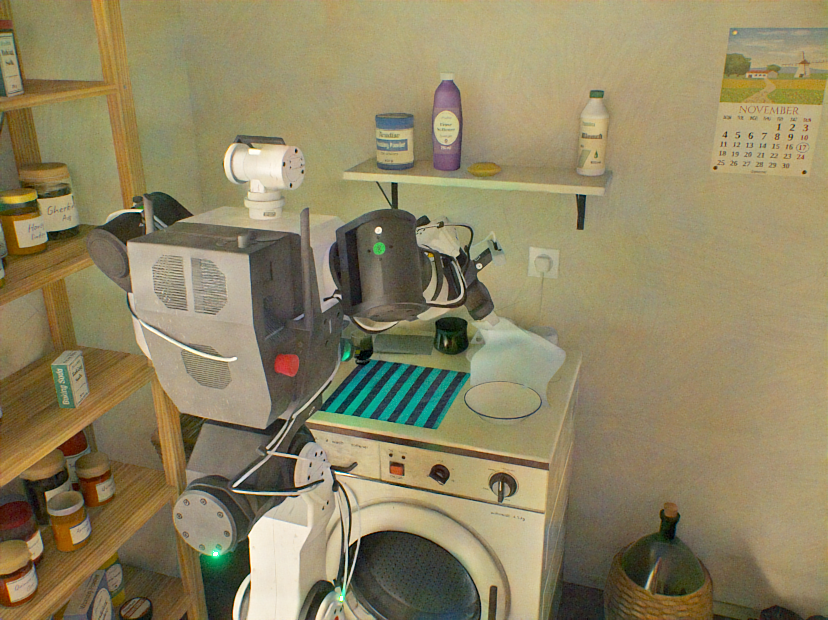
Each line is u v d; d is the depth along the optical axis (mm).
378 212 1102
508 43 1903
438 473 1645
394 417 1721
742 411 2052
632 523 2287
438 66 1980
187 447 2205
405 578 2118
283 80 2133
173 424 1802
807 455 2038
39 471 1651
